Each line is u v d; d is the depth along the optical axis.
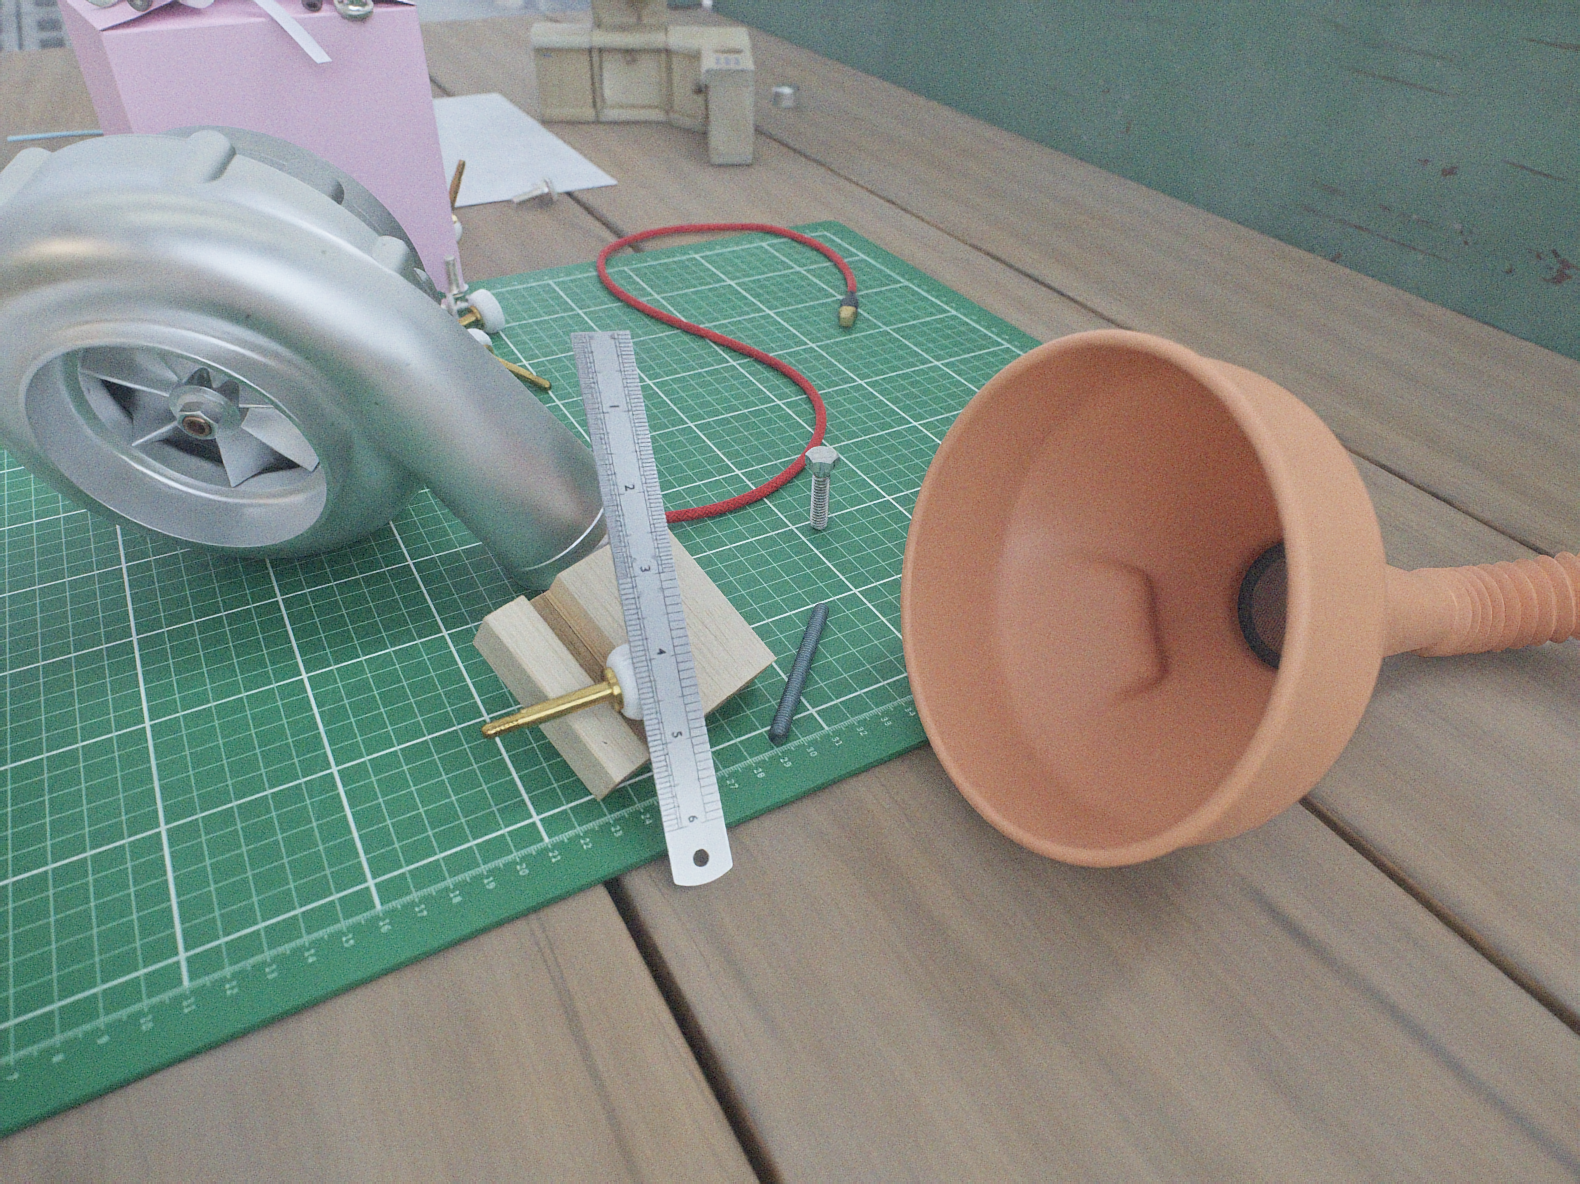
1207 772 0.332
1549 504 0.502
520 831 0.329
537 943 0.303
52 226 0.309
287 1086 0.269
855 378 0.573
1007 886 0.323
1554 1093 0.277
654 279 0.672
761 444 0.516
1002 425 0.349
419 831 0.327
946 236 0.759
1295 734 0.255
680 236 0.744
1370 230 0.718
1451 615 0.387
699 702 0.327
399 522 0.456
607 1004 0.289
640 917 0.312
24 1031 0.274
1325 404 0.575
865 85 1.099
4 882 0.309
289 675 0.380
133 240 0.308
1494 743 0.377
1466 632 0.389
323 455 0.359
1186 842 0.267
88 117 0.929
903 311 0.644
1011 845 0.335
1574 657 0.415
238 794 0.337
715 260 0.700
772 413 0.541
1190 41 0.796
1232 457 0.339
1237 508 0.358
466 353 0.354
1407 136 0.680
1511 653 0.416
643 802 0.339
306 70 0.550
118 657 0.385
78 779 0.340
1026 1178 0.257
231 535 0.401
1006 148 0.936
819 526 0.459
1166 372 0.323
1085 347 0.300
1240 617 0.379
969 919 0.313
